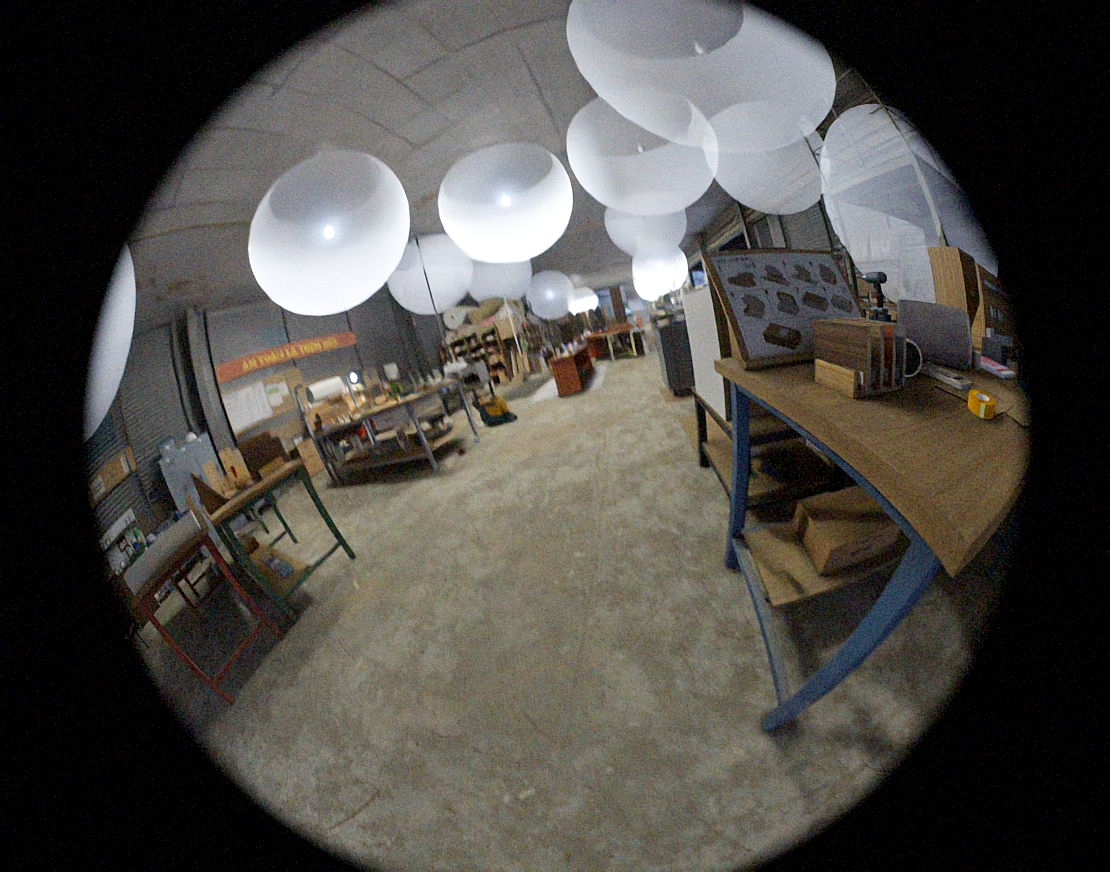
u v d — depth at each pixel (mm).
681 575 944
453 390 5945
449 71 1005
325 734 395
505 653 811
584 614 911
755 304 521
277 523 2486
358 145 1586
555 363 4193
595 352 8542
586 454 2203
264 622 760
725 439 1451
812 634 496
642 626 797
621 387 3973
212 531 2082
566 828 211
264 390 3754
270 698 436
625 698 574
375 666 760
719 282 553
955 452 84
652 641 732
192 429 2086
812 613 557
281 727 322
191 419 2095
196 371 2025
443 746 468
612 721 515
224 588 1188
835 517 563
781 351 495
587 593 1001
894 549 414
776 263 504
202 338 2192
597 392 4053
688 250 11919
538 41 792
